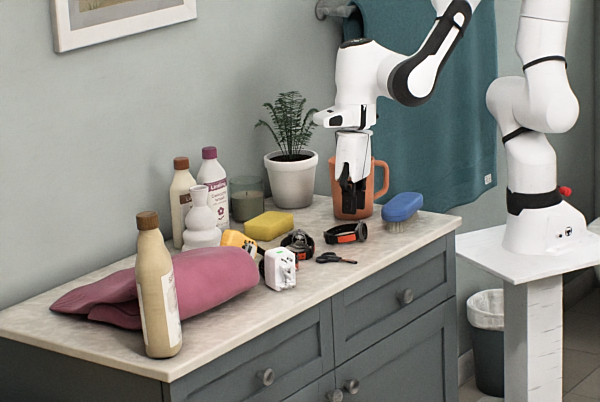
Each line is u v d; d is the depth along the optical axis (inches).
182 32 122.23
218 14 125.83
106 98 115.66
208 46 125.29
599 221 172.34
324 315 110.22
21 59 107.55
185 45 122.77
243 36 129.10
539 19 121.18
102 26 113.35
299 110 129.39
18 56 107.26
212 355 98.67
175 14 120.09
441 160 152.58
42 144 110.49
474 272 170.67
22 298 110.79
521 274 120.90
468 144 156.71
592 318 188.49
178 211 119.11
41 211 111.31
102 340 101.21
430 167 151.01
